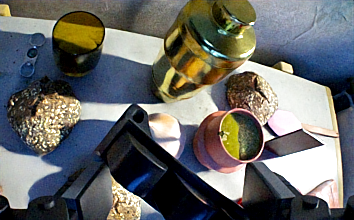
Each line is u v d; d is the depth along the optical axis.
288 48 0.676
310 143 0.389
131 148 0.079
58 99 0.315
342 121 0.667
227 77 0.488
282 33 0.610
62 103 0.314
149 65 0.428
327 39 0.607
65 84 0.343
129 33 0.434
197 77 0.292
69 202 0.066
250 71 0.485
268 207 0.072
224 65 0.261
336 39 0.599
